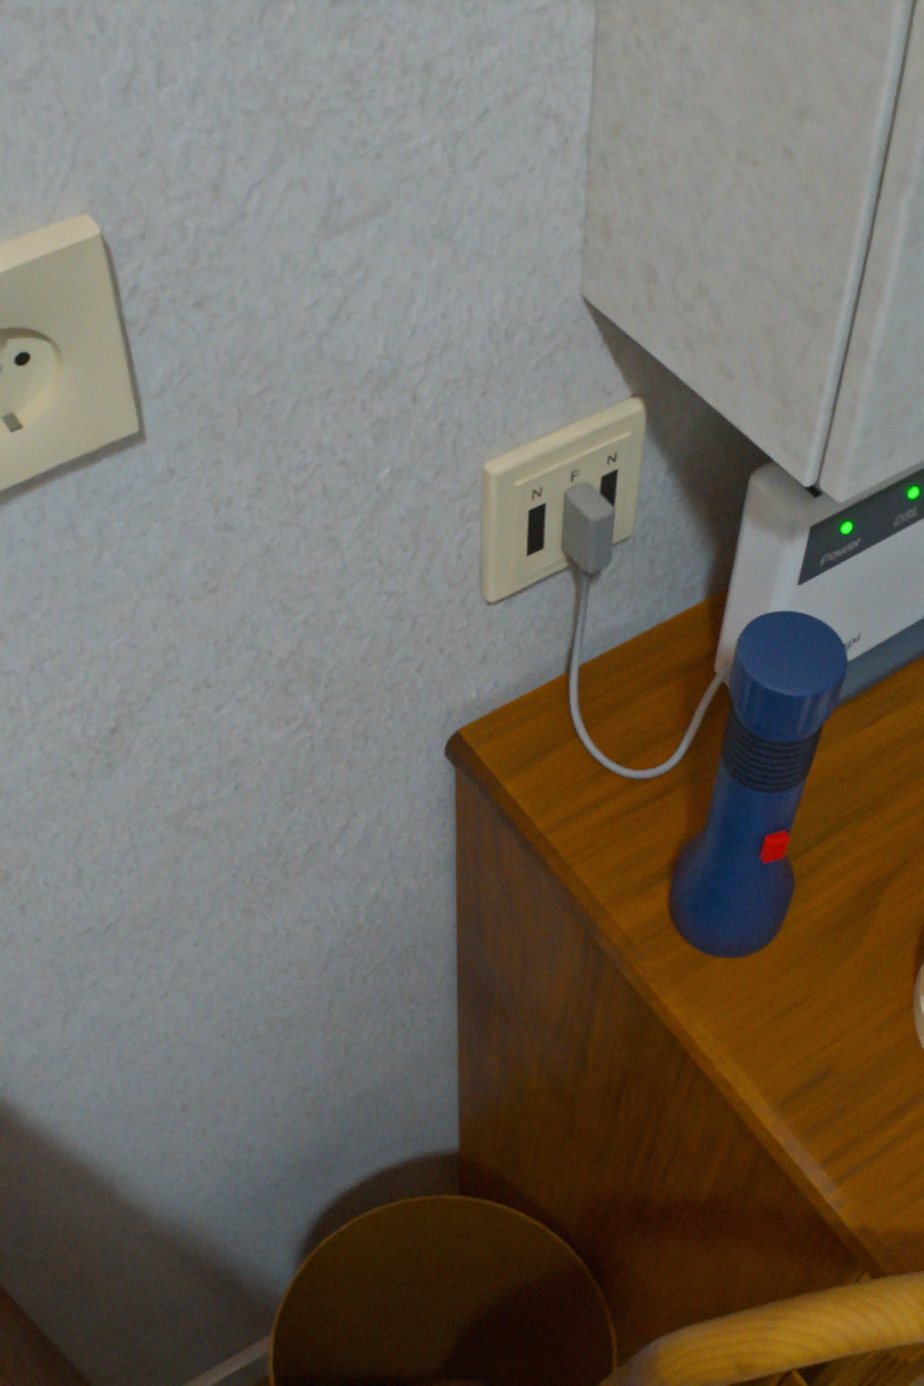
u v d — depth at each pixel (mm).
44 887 651
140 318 476
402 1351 1172
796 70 420
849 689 719
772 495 617
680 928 645
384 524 615
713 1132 661
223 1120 906
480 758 709
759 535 636
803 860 672
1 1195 818
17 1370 699
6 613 531
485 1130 1022
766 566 642
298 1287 888
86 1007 735
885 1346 461
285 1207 1060
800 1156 589
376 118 472
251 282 492
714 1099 643
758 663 519
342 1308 1000
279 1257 1126
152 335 484
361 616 647
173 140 436
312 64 444
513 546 656
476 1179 1117
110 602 557
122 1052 784
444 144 495
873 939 647
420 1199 903
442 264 534
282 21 427
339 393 550
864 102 403
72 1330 1009
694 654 746
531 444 626
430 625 680
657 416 668
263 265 489
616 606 756
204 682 619
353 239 503
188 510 548
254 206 471
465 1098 1029
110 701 594
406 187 500
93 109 414
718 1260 732
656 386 652
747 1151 637
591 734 717
